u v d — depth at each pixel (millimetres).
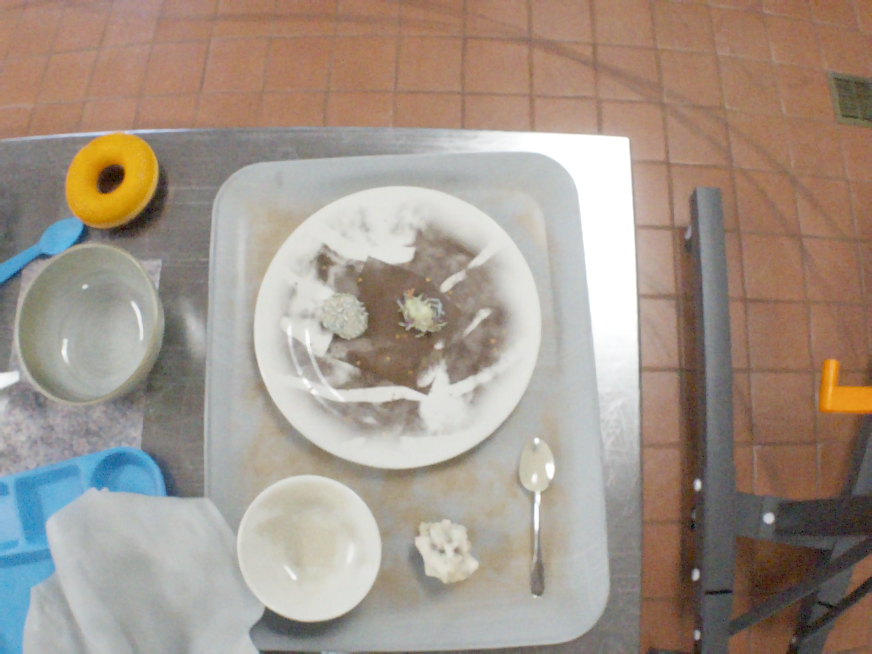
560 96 1784
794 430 1585
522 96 1783
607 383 700
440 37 1825
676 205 1714
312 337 699
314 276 710
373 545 622
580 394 686
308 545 652
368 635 632
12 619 635
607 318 716
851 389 892
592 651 640
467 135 762
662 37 1831
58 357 683
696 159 1744
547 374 699
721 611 1348
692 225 1587
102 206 703
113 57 1820
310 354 695
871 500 1037
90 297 704
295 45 1819
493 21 1836
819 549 1495
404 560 658
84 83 1803
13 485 651
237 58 1811
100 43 1835
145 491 671
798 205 1719
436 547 640
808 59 1826
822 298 1661
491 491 673
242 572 609
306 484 635
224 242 720
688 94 1788
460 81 1791
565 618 637
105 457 660
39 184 752
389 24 1834
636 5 1855
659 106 1776
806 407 1597
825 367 926
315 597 627
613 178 751
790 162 1748
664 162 1743
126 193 707
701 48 1824
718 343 1480
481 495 672
